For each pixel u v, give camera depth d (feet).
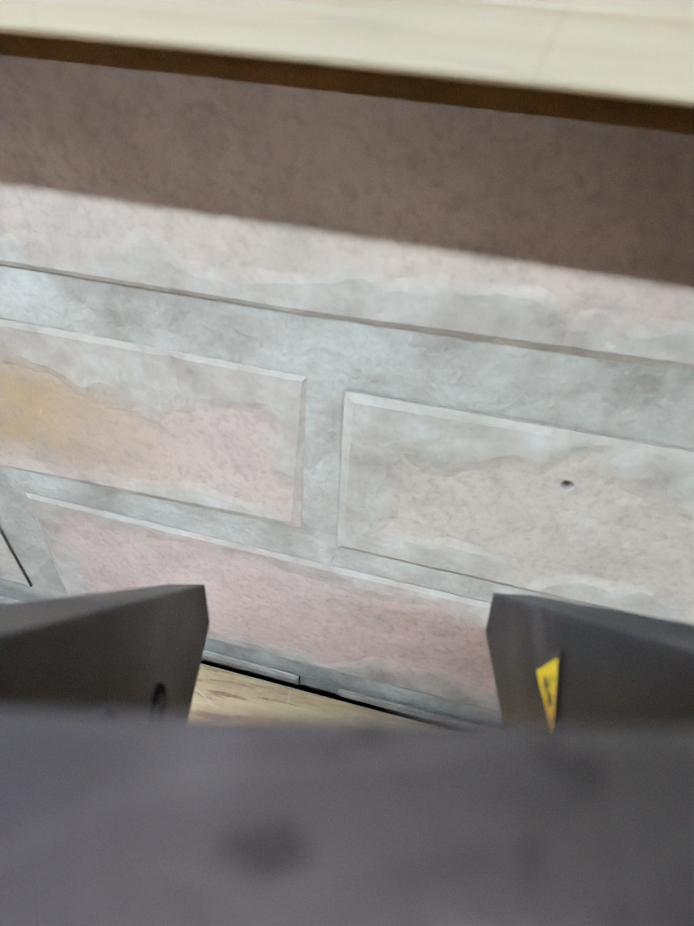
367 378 0.542
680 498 0.535
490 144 0.398
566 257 0.432
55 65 0.433
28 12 0.307
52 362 0.618
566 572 0.627
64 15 0.304
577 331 0.465
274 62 0.399
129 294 0.547
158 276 0.522
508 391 0.515
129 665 0.263
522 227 0.426
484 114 0.388
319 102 0.407
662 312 0.440
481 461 0.563
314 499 0.656
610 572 0.612
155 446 0.659
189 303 0.538
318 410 0.578
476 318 0.478
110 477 0.710
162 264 0.514
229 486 0.671
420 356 0.515
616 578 0.616
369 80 0.392
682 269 0.418
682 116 0.363
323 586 0.743
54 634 0.194
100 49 0.419
